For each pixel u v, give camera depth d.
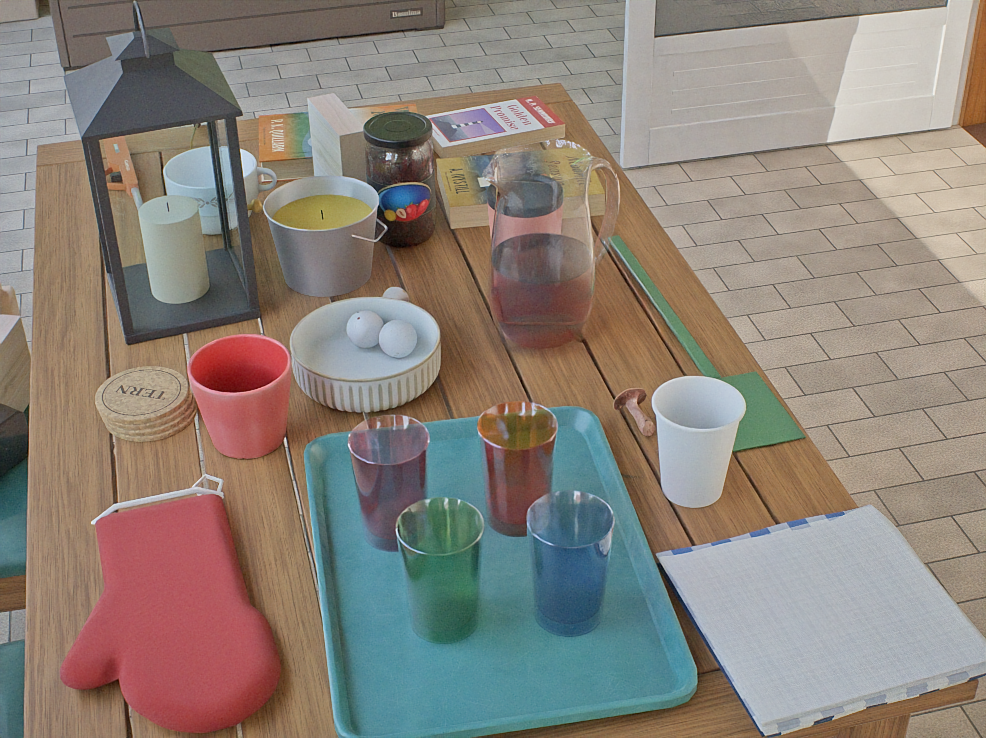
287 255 1.743
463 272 1.811
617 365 1.641
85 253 1.863
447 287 1.782
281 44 4.333
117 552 1.356
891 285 3.173
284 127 2.081
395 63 4.202
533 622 1.305
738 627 1.278
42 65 4.235
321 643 1.293
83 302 1.766
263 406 1.463
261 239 1.886
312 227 1.753
